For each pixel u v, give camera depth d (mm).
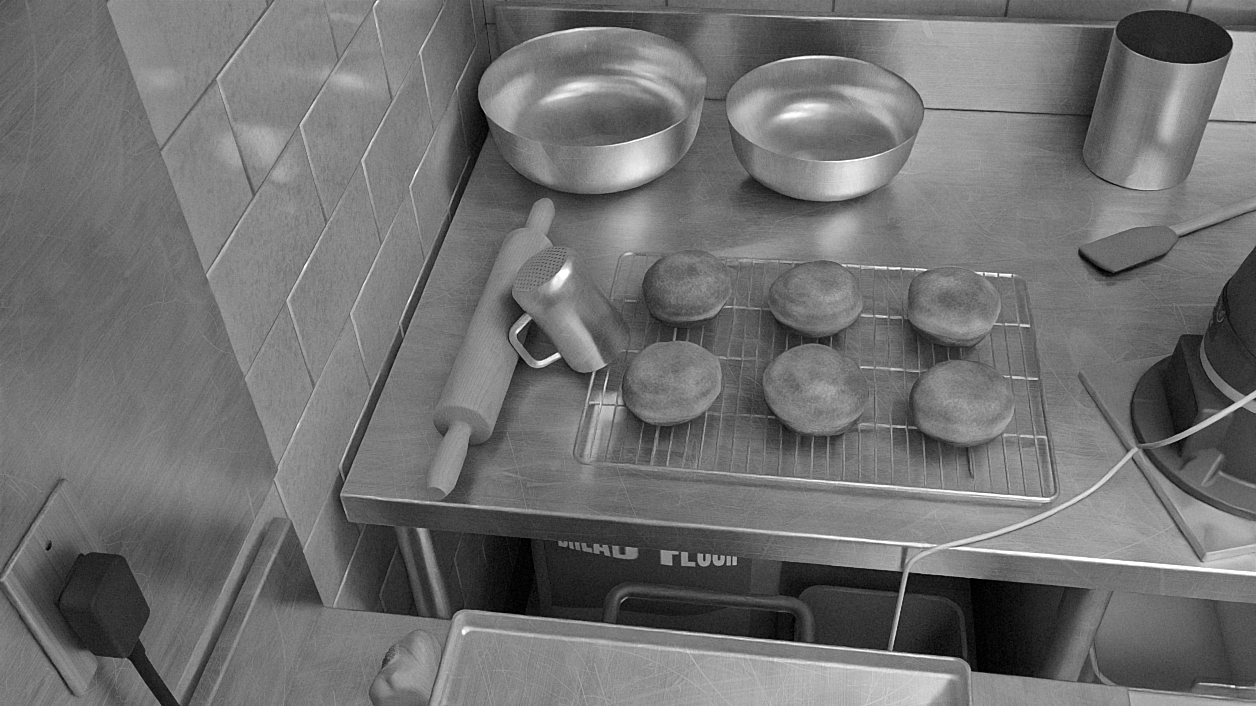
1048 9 1398
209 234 833
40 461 640
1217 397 989
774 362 1073
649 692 702
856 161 1245
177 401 781
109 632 666
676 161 1330
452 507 1047
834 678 703
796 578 1789
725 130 1461
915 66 1441
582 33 1437
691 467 1066
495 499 1047
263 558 910
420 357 1184
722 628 1551
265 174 915
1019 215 1316
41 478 642
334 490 1104
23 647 637
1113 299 1209
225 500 860
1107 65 1304
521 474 1067
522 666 717
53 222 637
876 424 1075
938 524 1010
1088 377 1115
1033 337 1150
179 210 767
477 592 1675
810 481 1030
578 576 1527
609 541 1049
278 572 920
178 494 791
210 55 817
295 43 952
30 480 633
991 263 1258
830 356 1066
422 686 914
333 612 1015
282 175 945
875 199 1347
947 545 989
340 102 1054
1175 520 1001
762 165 1286
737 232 1312
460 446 1045
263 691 907
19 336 616
